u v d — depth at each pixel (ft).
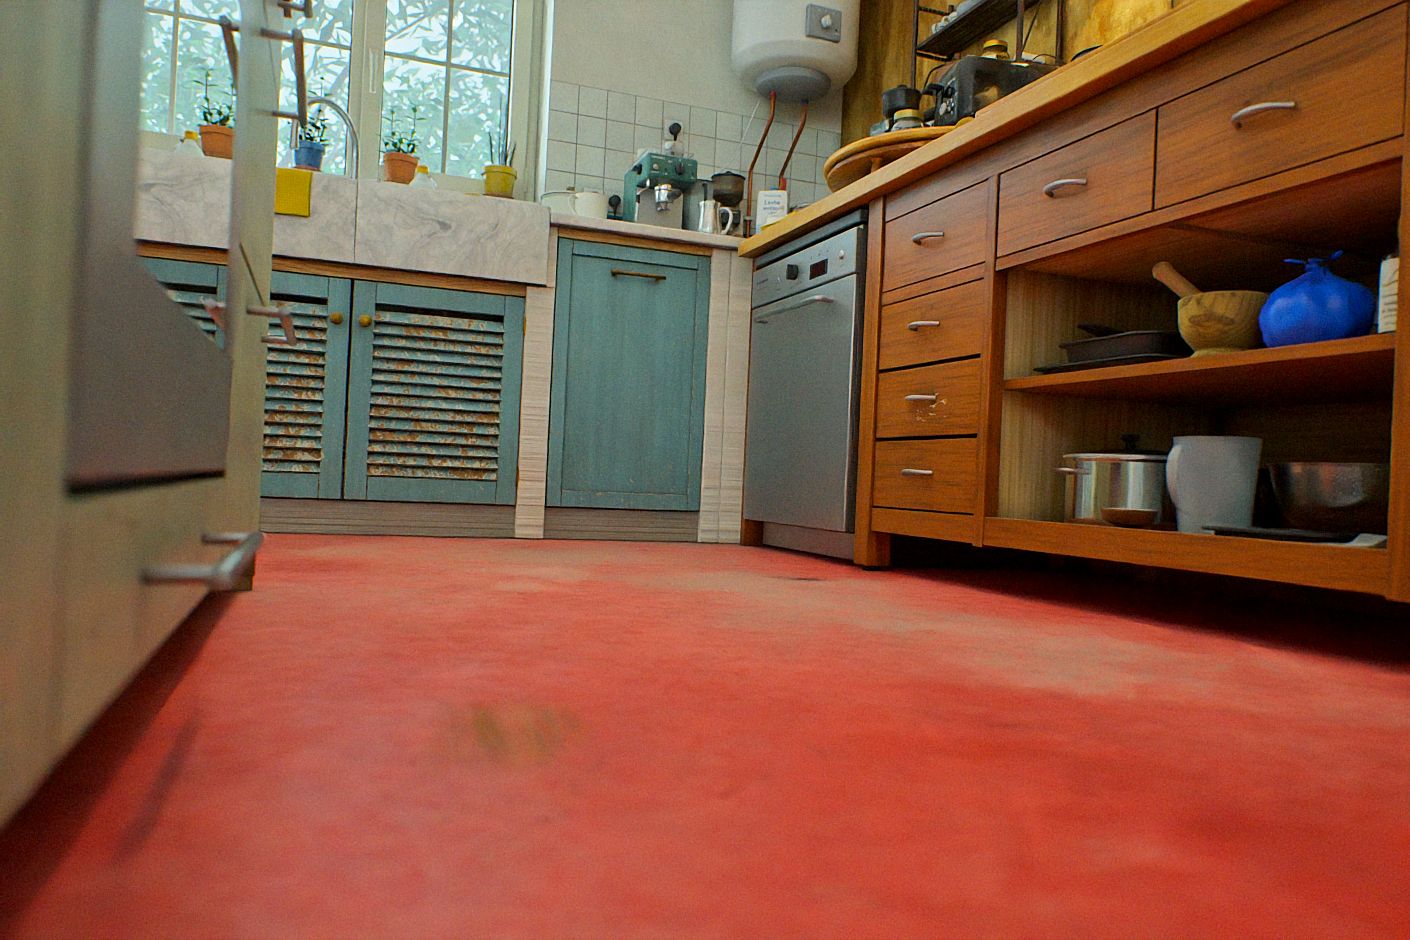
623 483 9.438
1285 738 2.644
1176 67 4.823
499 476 9.006
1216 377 5.008
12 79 0.878
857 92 11.997
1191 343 5.019
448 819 1.746
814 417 8.101
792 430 8.471
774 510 8.735
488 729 2.356
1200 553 4.562
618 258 9.379
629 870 1.557
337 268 8.508
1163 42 4.717
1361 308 4.305
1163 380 5.234
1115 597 6.206
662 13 11.519
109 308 1.273
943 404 6.517
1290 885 1.620
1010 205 5.963
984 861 1.664
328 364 8.490
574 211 9.596
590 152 11.222
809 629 4.235
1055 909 1.484
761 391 9.114
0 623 0.918
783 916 1.417
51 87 0.996
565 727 2.415
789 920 1.405
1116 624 4.877
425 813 1.771
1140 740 2.549
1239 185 4.475
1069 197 5.486
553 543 8.688
